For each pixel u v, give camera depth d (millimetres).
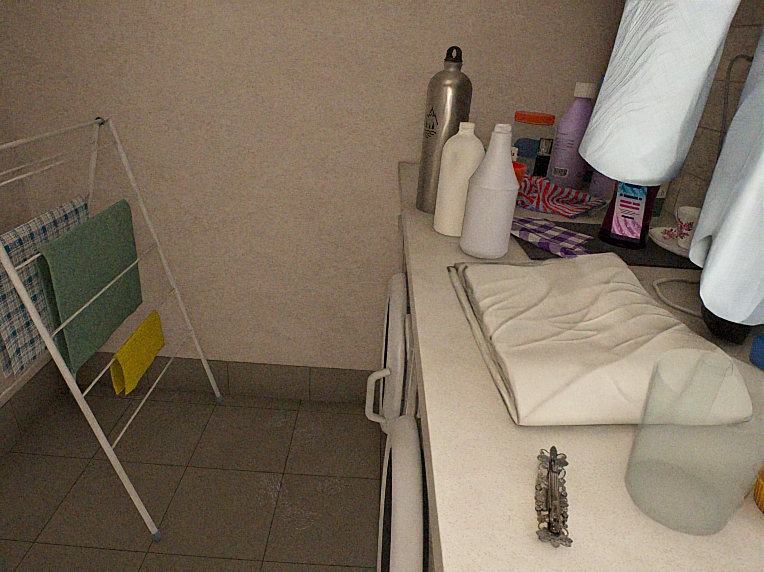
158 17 1354
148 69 1411
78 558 1249
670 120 274
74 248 1167
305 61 1400
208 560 1277
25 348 1223
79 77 1420
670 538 361
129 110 1459
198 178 1545
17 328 1187
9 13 1348
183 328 1774
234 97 1442
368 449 1683
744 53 970
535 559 339
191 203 1579
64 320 1147
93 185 1479
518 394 466
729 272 258
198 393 1881
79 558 1249
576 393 464
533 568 333
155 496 1444
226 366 1832
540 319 618
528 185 1177
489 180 789
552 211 1129
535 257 853
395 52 1388
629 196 893
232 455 1613
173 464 1559
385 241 1627
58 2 1337
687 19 249
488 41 1373
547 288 698
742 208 243
